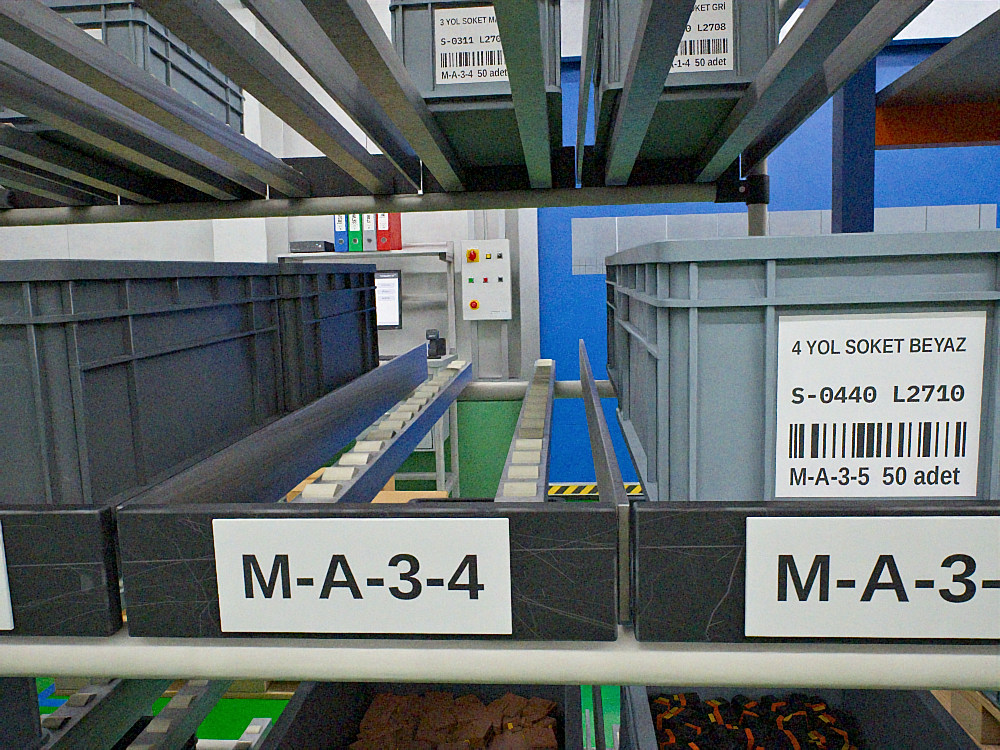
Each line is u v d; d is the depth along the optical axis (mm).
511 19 562
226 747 1258
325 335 755
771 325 338
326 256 4257
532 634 352
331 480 533
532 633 352
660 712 612
